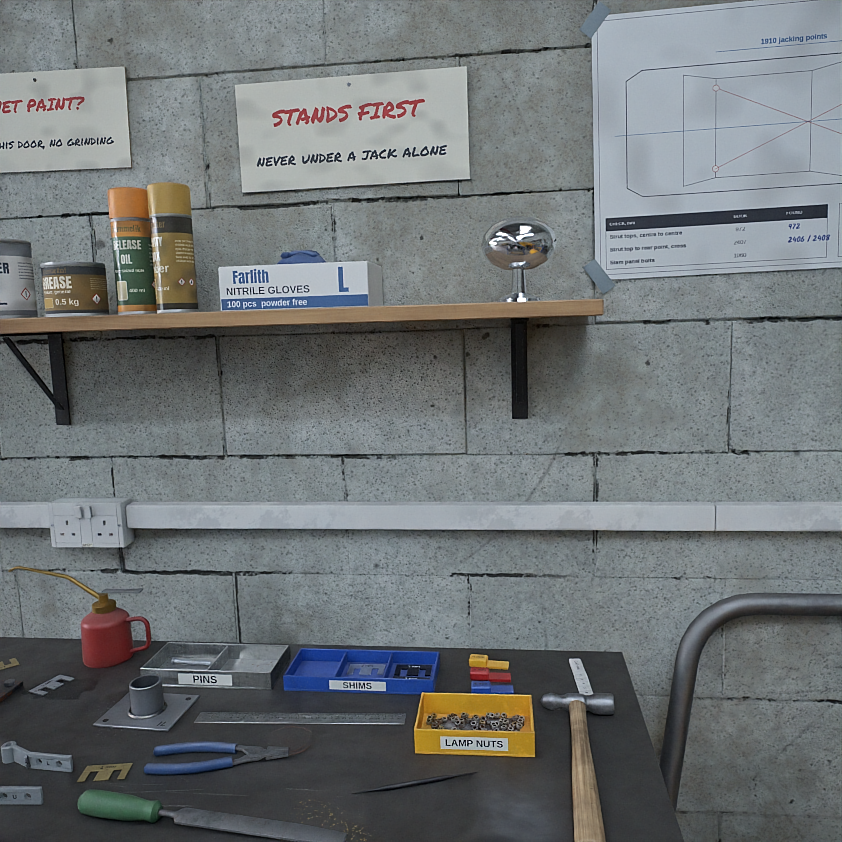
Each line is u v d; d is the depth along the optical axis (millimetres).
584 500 1314
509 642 1369
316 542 1387
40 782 960
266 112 1279
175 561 1426
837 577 1281
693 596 1317
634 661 1346
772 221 1209
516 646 1369
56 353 1388
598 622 1344
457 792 914
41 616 1479
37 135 1333
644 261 1242
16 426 1425
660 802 884
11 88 1327
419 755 994
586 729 1009
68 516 1391
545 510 1294
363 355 1325
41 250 1370
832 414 1244
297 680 1175
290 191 1300
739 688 1329
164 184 1167
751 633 1312
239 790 931
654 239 1235
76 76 1310
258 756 989
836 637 1295
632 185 1226
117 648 1284
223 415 1376
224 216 1320
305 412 1353
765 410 1256
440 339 1304
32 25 1312
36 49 1317
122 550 1436
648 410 1279
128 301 1223
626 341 1267
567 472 1310
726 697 1334
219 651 1291
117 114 1311
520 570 1346
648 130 1211
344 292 1148
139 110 1310
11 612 1485
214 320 1141
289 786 936
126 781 957
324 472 1365
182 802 911
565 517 1292
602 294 1261
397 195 1278
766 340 1240
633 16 1191
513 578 1351
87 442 1412
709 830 1375
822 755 1328
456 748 990
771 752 1339
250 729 1070
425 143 1255
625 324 1263
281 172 1291
